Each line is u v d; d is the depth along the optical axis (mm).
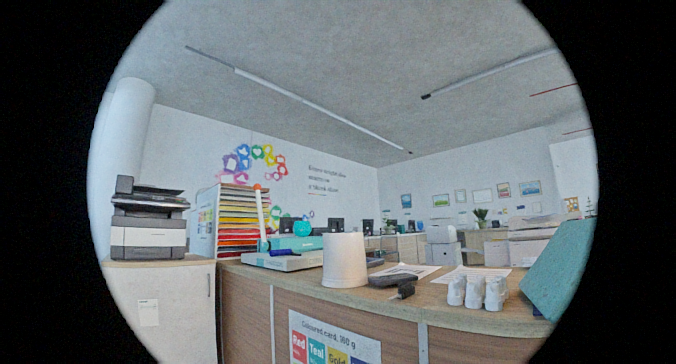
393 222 5807
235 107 5394
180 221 1257
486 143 8064
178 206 1235
